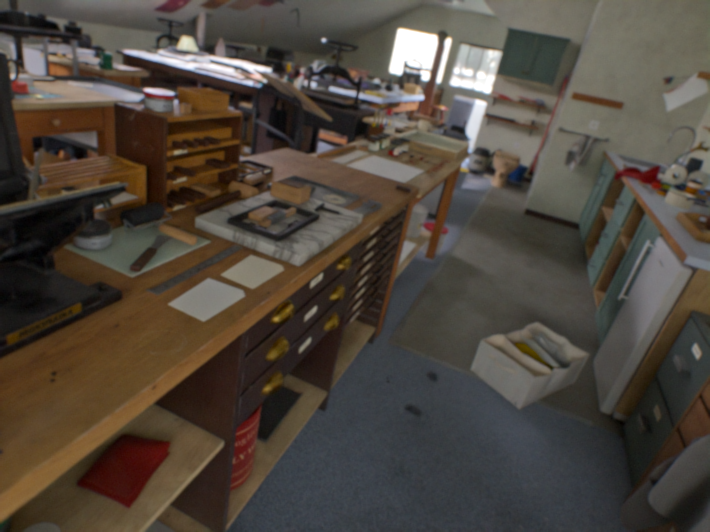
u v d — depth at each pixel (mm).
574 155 4853
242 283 998
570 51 6311
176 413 1156
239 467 1366
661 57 4381
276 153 2097
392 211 1713
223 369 1031
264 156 2008
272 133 4847
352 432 1837
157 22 6602
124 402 644
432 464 1768
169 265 1008
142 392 669
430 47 10963
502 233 4538
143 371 705
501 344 2370
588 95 4698
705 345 1648
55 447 562
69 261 946
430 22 10762
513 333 2416
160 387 707
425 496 1632
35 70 3672
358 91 4745
